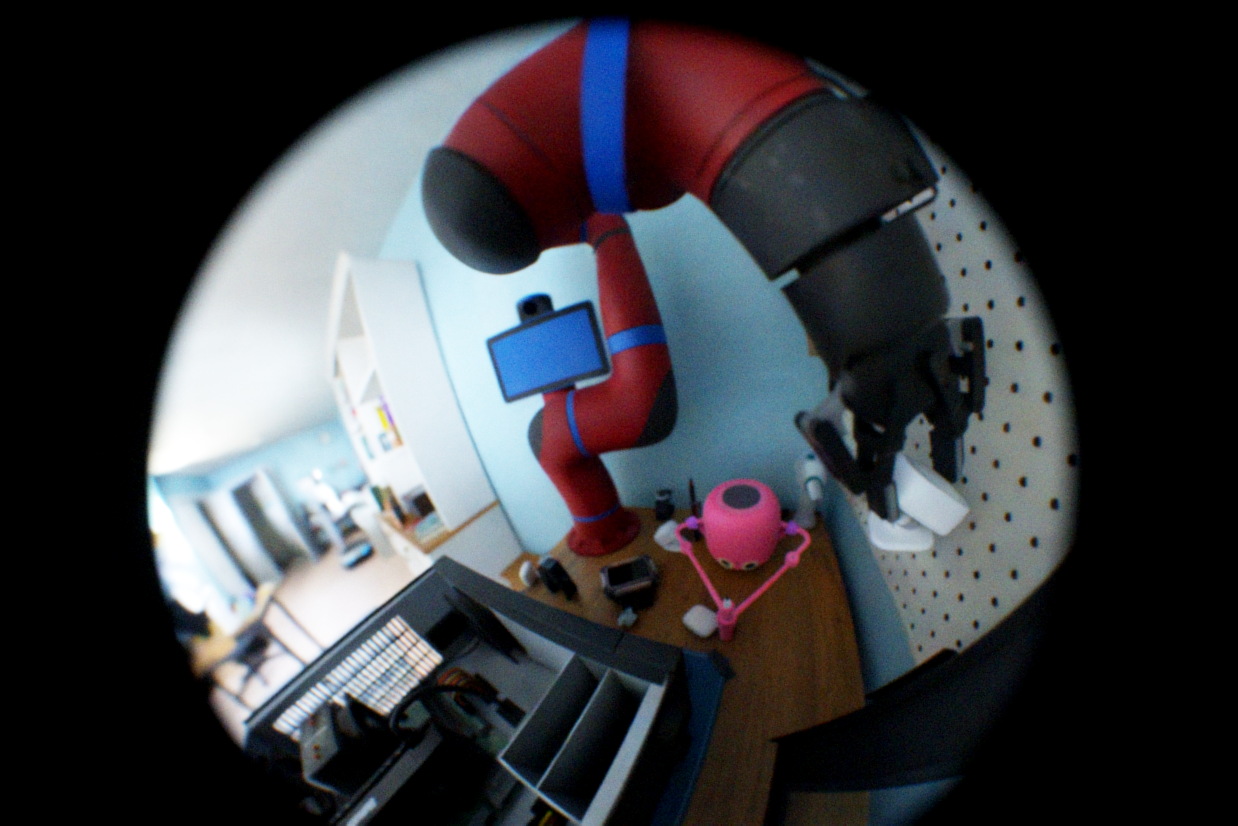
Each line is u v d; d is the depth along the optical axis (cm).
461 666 32.8
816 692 20.2
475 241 7.8
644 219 40.6
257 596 76.8
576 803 10.2
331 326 80.8
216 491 161.4
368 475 344.6
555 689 16.9
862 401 9.3
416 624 30.3
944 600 10.2
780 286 36.8
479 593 26.0
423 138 36.5
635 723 12.1
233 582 136.2
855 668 20.3
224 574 124.9
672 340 52.5
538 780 11.2
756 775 14.7
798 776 11.4
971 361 6.2
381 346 68.2
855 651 22.1
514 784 15.6
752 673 25.8
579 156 5.9
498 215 7.0
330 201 38.7
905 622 14.6
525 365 48.9
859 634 26.5
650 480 73.5
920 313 5.1
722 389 52.6
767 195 5.7
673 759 16.9
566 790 11.3
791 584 36.4
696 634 33.8
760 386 48.3
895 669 15.6
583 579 52.4
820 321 8.6
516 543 127.7
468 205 6.2
